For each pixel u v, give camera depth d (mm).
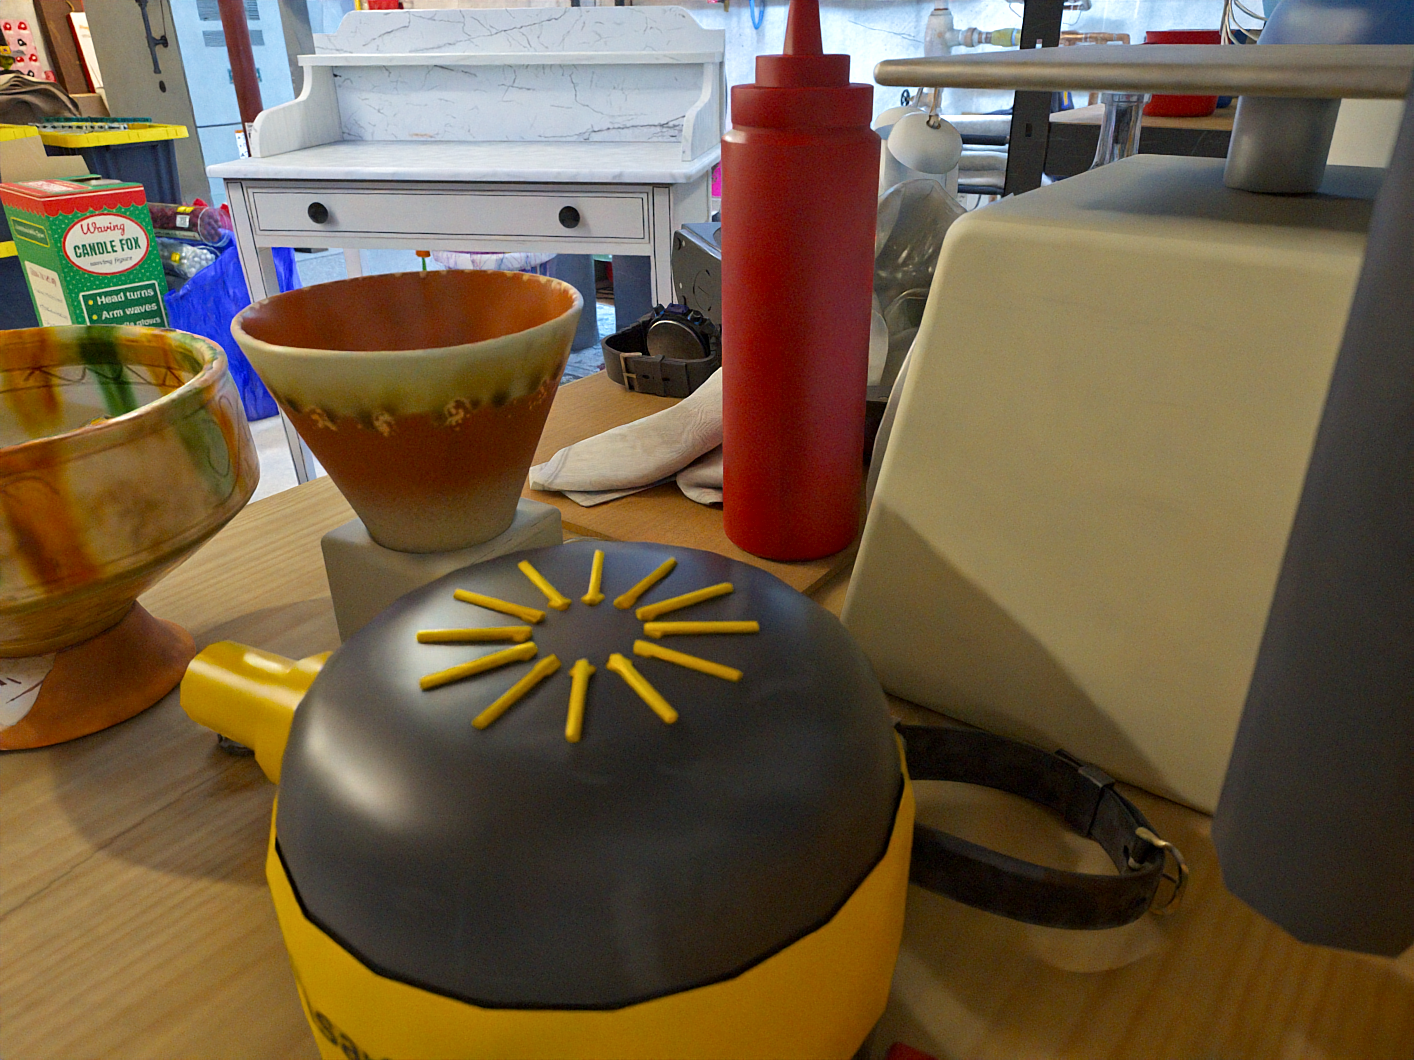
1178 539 249
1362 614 108
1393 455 102
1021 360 256
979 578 287
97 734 313
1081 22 4505
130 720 319
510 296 325
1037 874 230
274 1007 225
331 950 153
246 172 1875
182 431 283
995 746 277
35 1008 225
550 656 172
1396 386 100
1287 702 118
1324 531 110
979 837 269
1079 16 4310
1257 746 124
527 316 322
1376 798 113
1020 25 4657
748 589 197
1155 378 239
